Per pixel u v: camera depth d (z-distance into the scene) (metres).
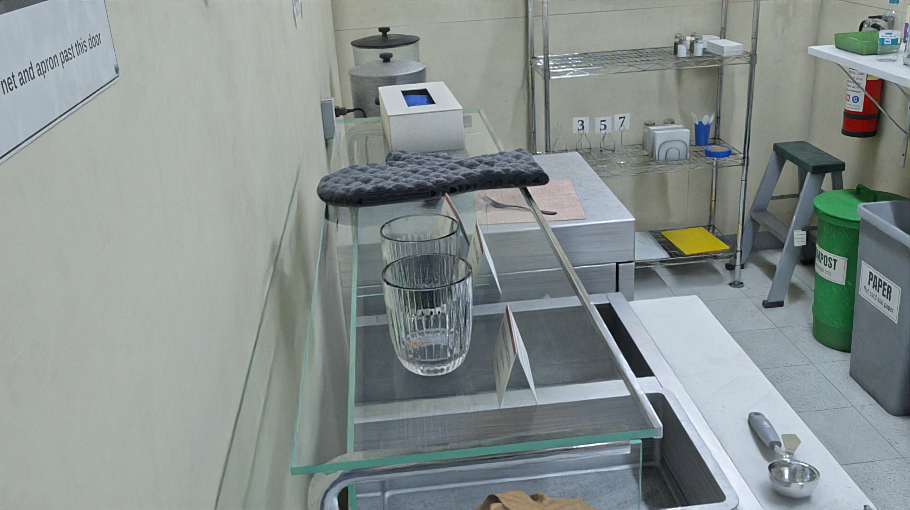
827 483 1.294
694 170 4.117
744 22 3.868
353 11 3.686
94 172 0.535
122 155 0.594
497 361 0.763
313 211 1.987
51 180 0.465
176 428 0.668
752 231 4.032
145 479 0.579
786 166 4.156
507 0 3.731
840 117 3.792
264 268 1.182
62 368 0.457
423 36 3.755
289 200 1.541
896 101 3.363
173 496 0.642
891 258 2.803
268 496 1.048
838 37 3.063
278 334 1.257
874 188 3.575
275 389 1.181
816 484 1.244
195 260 0.782
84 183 0.515
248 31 1.231
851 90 3.432
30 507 0.403
